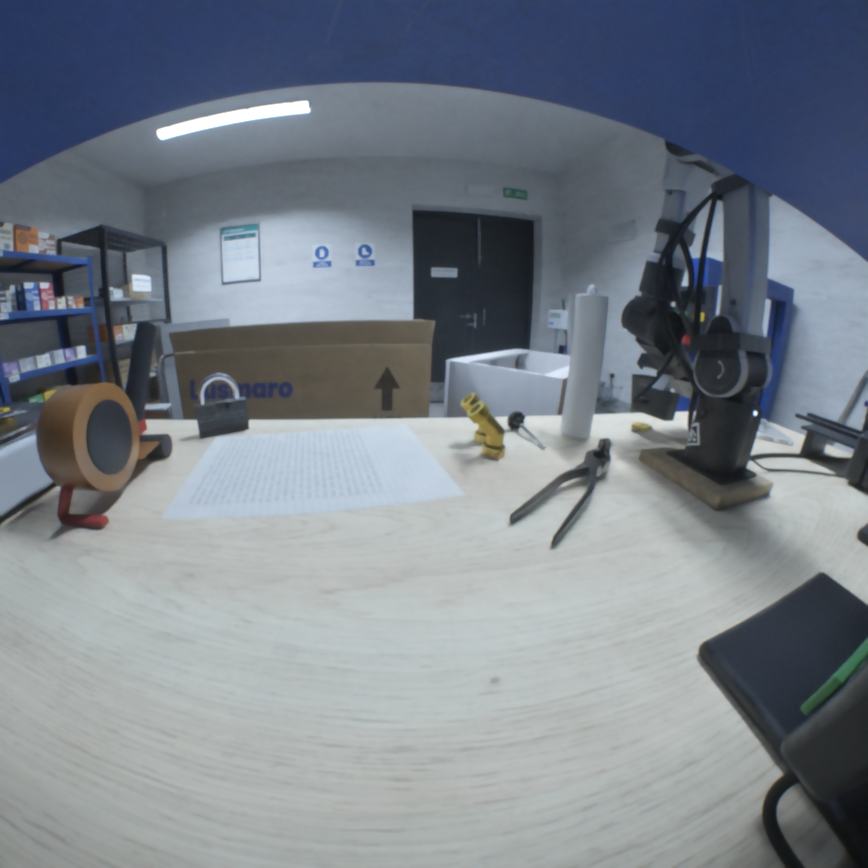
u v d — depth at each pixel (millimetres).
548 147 2192
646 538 200
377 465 365
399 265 3085
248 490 311
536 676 119
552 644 135
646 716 81
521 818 59
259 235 2992
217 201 2882
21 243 1254
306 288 3170
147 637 140
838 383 587
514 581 186
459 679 125
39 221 1605
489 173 2748
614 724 84
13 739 61
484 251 3221
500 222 3111
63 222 1840
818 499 168
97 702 95
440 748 93
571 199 2585
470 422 497
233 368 1587
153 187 2801
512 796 68
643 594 150
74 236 1807
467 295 3378
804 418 263
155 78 55
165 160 2319
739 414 214
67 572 174
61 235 1851
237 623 160
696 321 242
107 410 257
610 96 58
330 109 1907
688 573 154
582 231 2525
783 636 74
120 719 91
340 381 1599
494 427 363
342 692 122
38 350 1788
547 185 2743
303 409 1646
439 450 400
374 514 273
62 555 189
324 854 53
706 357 237
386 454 393
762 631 84
